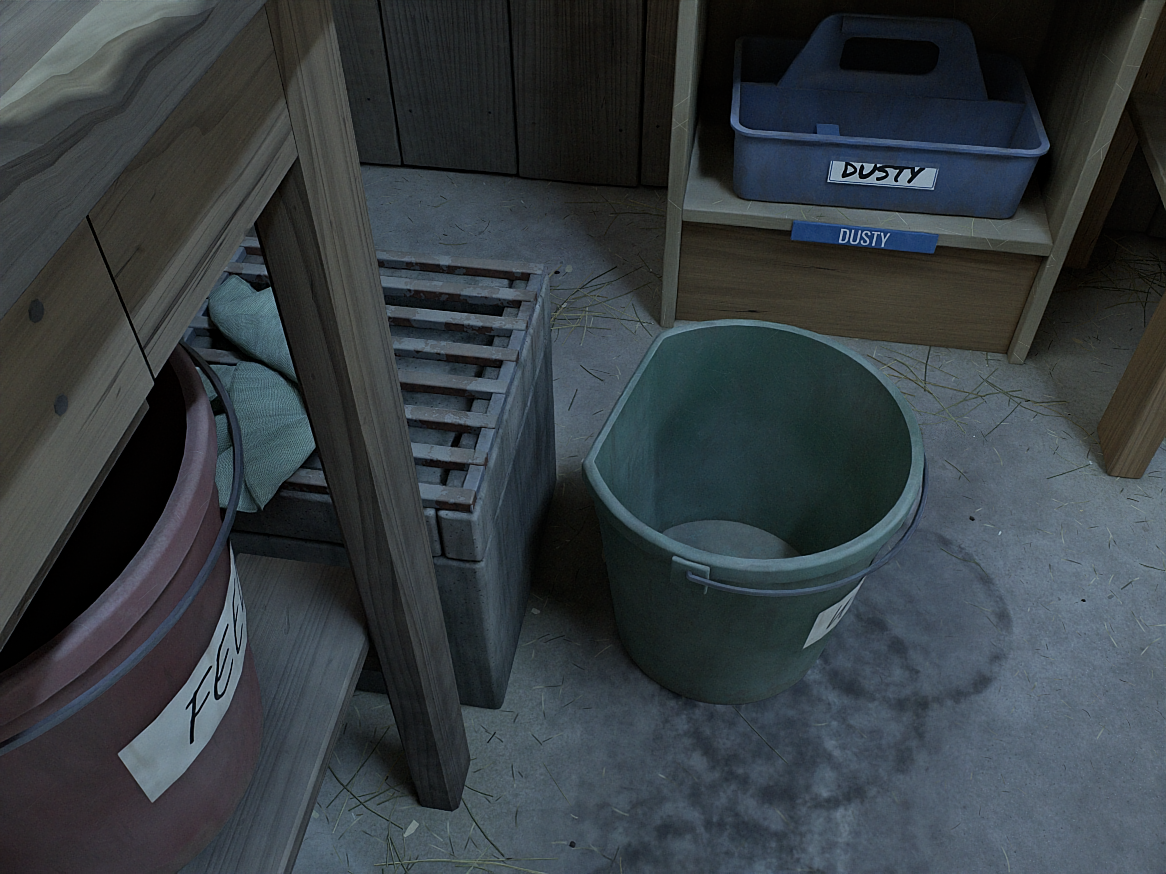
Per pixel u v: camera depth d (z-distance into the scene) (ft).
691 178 4.502
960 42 4.138
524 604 3.715
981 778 3.335
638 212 5.456
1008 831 3.215
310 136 1.553
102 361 1.105
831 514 3.645
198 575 1.636
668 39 4.946
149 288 1.193
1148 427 3.980
